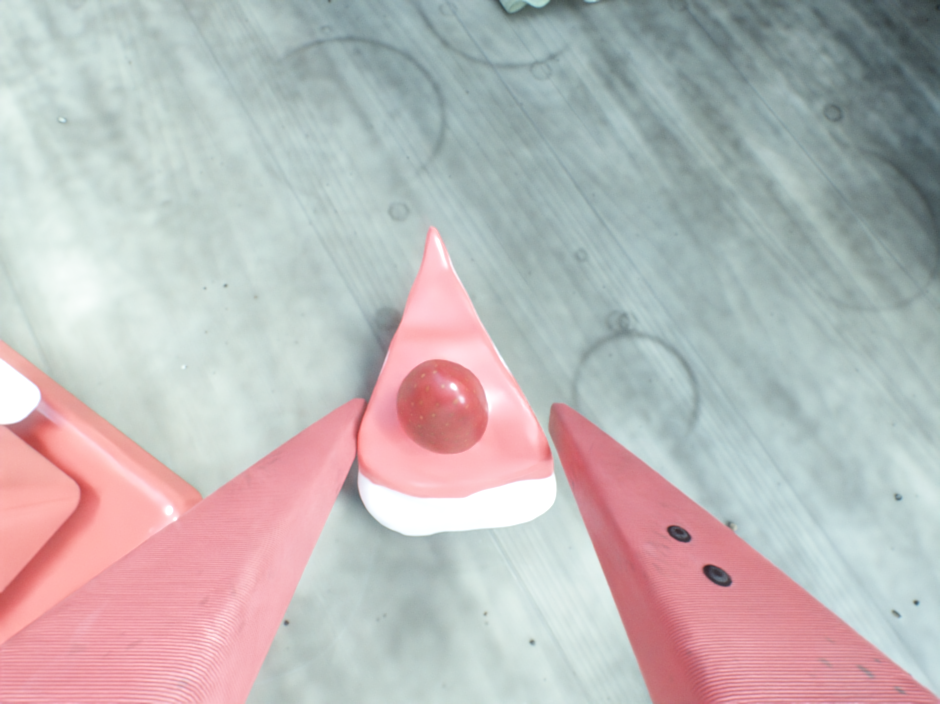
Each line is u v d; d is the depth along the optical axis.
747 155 0.205
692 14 0.223
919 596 0.165
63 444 0.138
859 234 0.200
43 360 0.161
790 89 0.217
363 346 0.171
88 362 0.162
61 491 0.109
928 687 0.158
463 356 0.106
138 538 0.133
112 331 0.165
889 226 0.202
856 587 0.164
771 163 0.206
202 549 0.059
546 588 0.156
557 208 0.191
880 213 0.204
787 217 0.200
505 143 0.197
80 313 0.165
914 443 0.179
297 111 0.193
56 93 0.186
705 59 0.217
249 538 0.061
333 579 0.151
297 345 0.169
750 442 0.174
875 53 0.227
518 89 0.204
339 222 0.182
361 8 0.208
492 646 0.150
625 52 0.214
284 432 0.161
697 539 0.064
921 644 0.161
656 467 0.169
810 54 0.223
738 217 0.198
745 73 0.217
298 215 0.181
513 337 0.176
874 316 0.191
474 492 0.106
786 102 0.215
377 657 0.147
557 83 0.207
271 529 0.063
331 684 0.144
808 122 0.213
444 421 0.073
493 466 0.102
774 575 0.058
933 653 0.161
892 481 0.175
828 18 0.230
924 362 0.188
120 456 0.141
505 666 0.149
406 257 0.181
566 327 0.179
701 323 0.184
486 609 0.153
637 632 0.058
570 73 0.209
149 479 0.140
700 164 0.203
